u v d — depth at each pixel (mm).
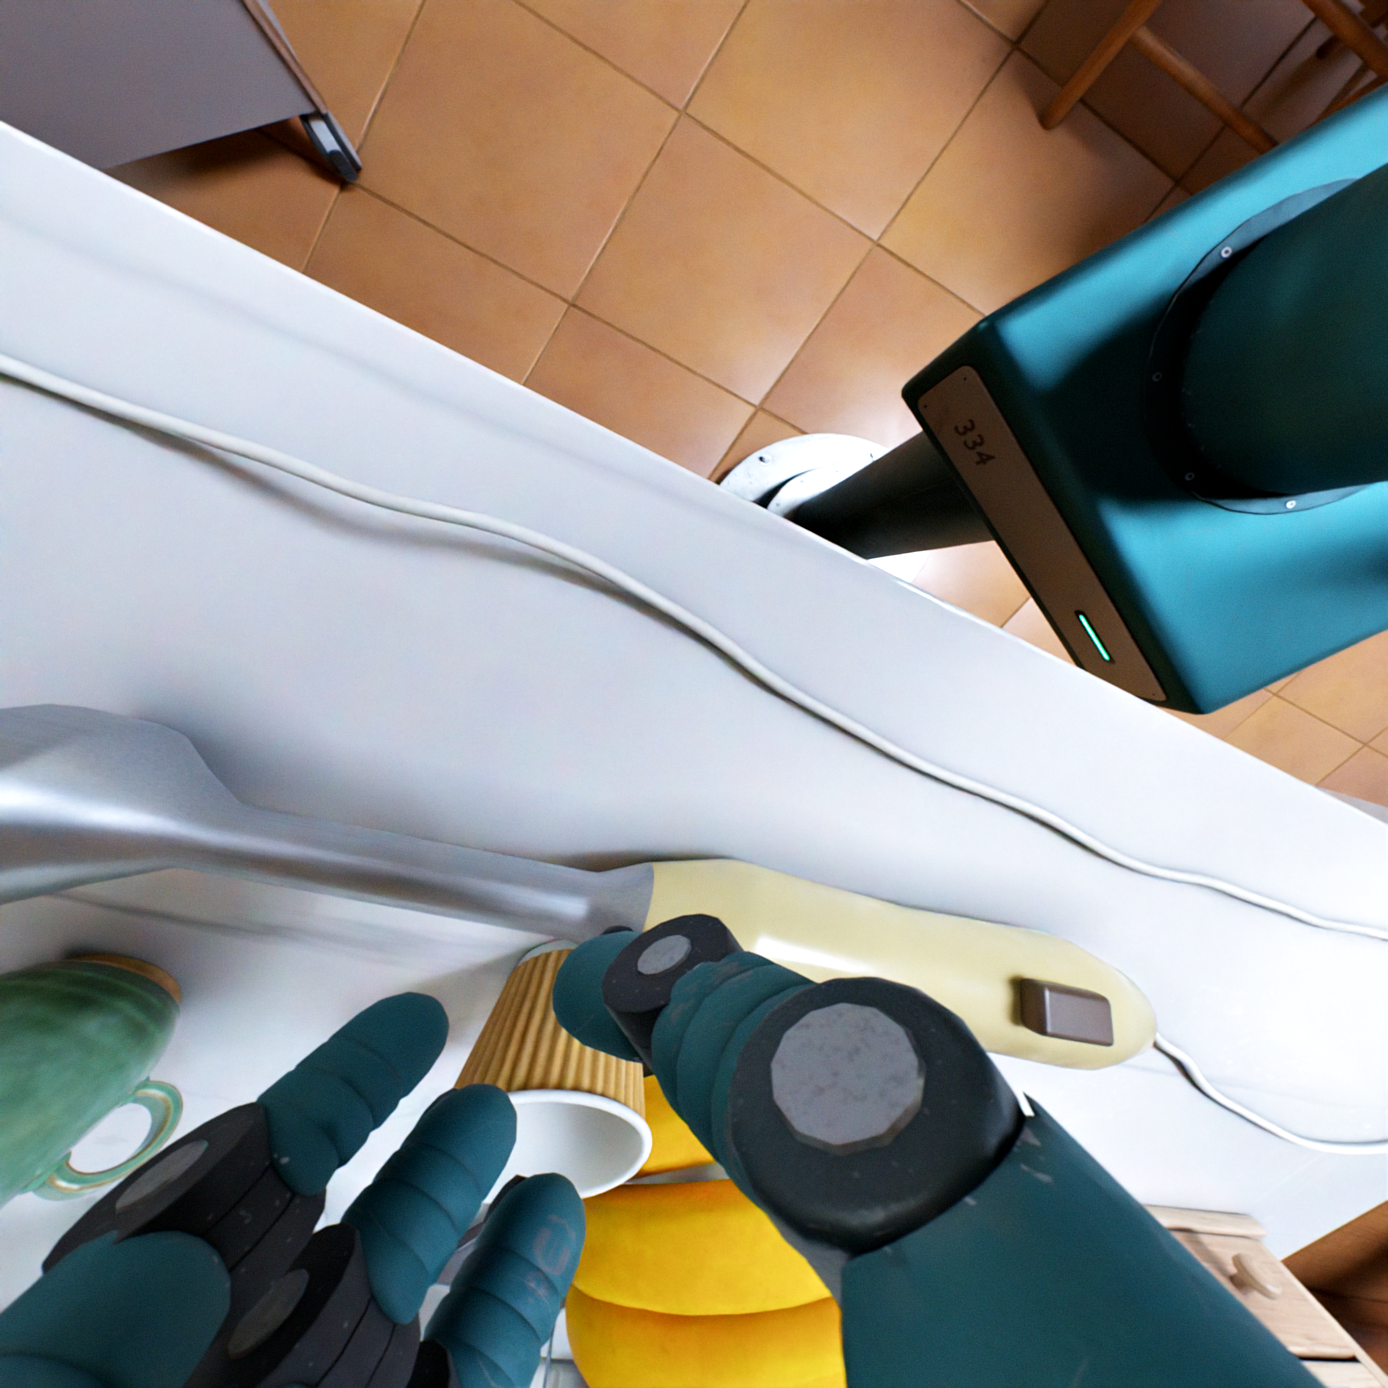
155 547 129
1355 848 200
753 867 156
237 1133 51
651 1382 149
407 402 122
